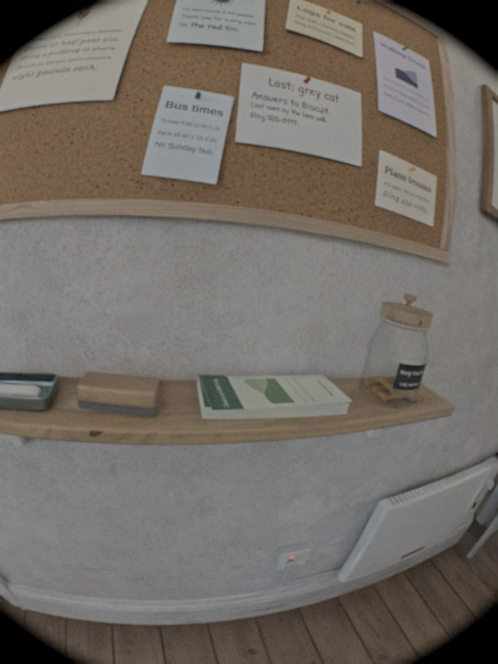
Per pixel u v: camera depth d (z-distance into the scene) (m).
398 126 0.454
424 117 0.450
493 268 0.629
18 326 0.428
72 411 0.383
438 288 0.597
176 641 0.721
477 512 1.342
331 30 0.359
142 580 0.689
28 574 0.606
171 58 0.341
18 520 0.539
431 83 0.428
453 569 0.993
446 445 0.791
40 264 0.411
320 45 0.374
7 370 0.443
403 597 0.905
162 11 0.299
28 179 0.354
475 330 0.671
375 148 0.460
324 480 0.688
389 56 0.396
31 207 0.363
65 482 0.535
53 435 0.345
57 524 0.565
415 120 0.448
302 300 0.531
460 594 0.838
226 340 0.522
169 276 0.468
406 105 0.436
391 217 0.508
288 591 0.851
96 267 0.436
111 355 0.484
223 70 0.367
